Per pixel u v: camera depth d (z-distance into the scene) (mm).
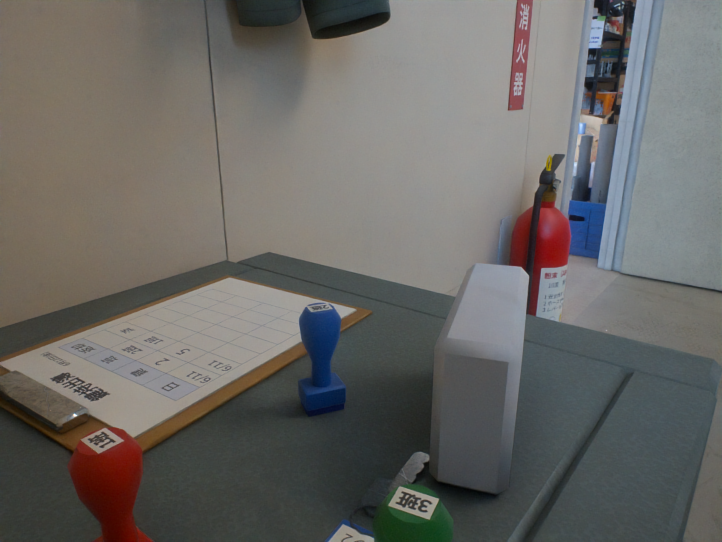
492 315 253
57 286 492
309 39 674
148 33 511
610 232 2456
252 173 645
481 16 1000
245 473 263
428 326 424
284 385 341
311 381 314
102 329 414
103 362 363
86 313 455
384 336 408
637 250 2376
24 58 435
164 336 401
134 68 507
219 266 574
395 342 398
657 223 2299
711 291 2236
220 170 608
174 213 572
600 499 244
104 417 302
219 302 464
